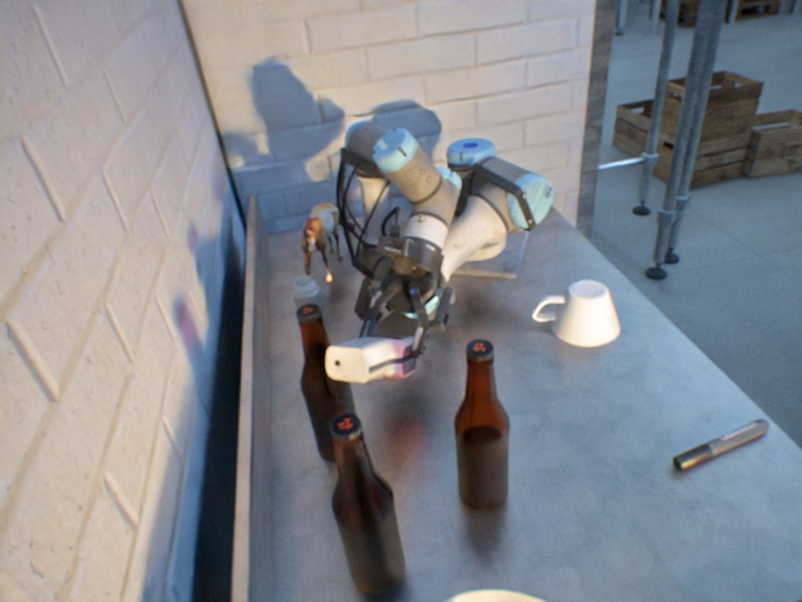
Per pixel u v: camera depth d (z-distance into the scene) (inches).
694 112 88.77
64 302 17.00
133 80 29.09
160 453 22.37
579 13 53.63
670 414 29.43
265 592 21.97
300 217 59.03
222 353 36.99
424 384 33.00
